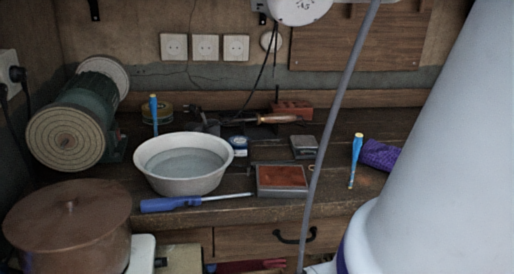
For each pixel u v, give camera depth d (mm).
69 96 871
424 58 1429
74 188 658
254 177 960
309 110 1288
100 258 586
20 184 868
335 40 1315
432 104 247
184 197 837
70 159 814
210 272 1099
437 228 249
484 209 220
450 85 226
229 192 895
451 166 228
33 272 567
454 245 244
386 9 1299
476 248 236
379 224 309
